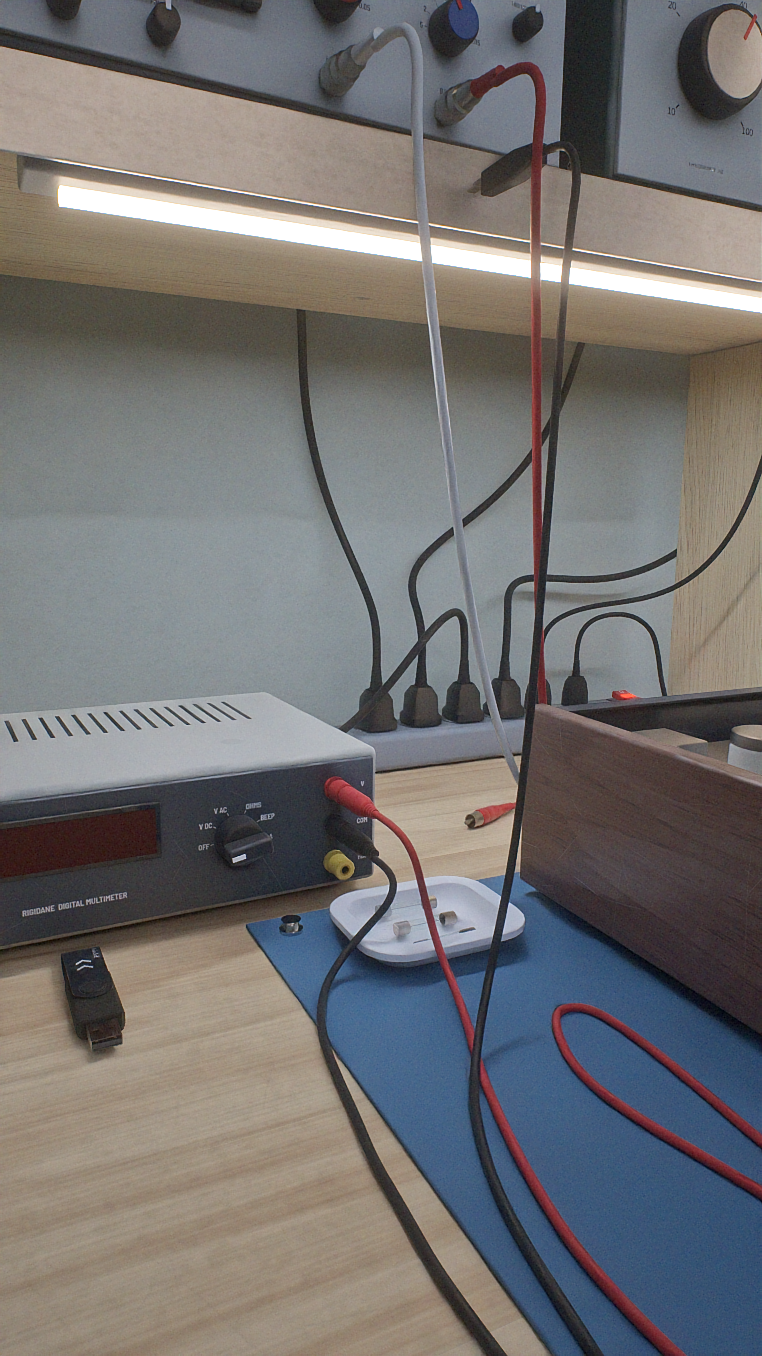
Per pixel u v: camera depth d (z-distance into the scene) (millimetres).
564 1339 222
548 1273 237
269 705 572
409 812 620
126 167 358
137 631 689
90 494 658
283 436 714
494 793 665
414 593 741
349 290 599
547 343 806
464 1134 295
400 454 761
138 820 414
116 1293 236
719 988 357
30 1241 253
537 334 395
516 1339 225
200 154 369
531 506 827
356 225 416
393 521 768
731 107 478
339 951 418
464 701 744
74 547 659
